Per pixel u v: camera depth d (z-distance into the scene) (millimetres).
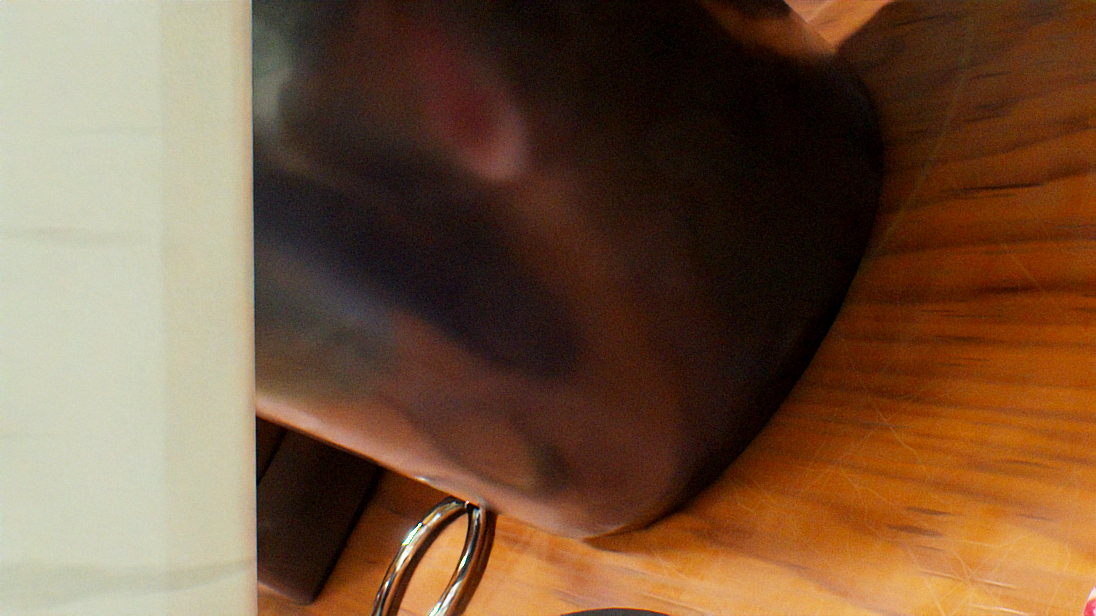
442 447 379
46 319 118
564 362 364
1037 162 354
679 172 363
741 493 377
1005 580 301
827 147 383
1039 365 322
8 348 117
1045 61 369
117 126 120
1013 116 368
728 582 364
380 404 369
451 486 394
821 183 379
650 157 360
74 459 119
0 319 117
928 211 375
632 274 361
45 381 118
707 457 380
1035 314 330
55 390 119
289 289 349
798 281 374
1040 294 332
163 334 122
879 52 426
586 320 361
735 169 368
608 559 405
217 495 125
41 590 119
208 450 125
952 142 381
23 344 117
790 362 377
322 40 333
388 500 519
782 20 394
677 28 367
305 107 334
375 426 376
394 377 364
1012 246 346
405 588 481
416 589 475
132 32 120
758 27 384
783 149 376
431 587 469
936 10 415
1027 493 307
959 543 315
